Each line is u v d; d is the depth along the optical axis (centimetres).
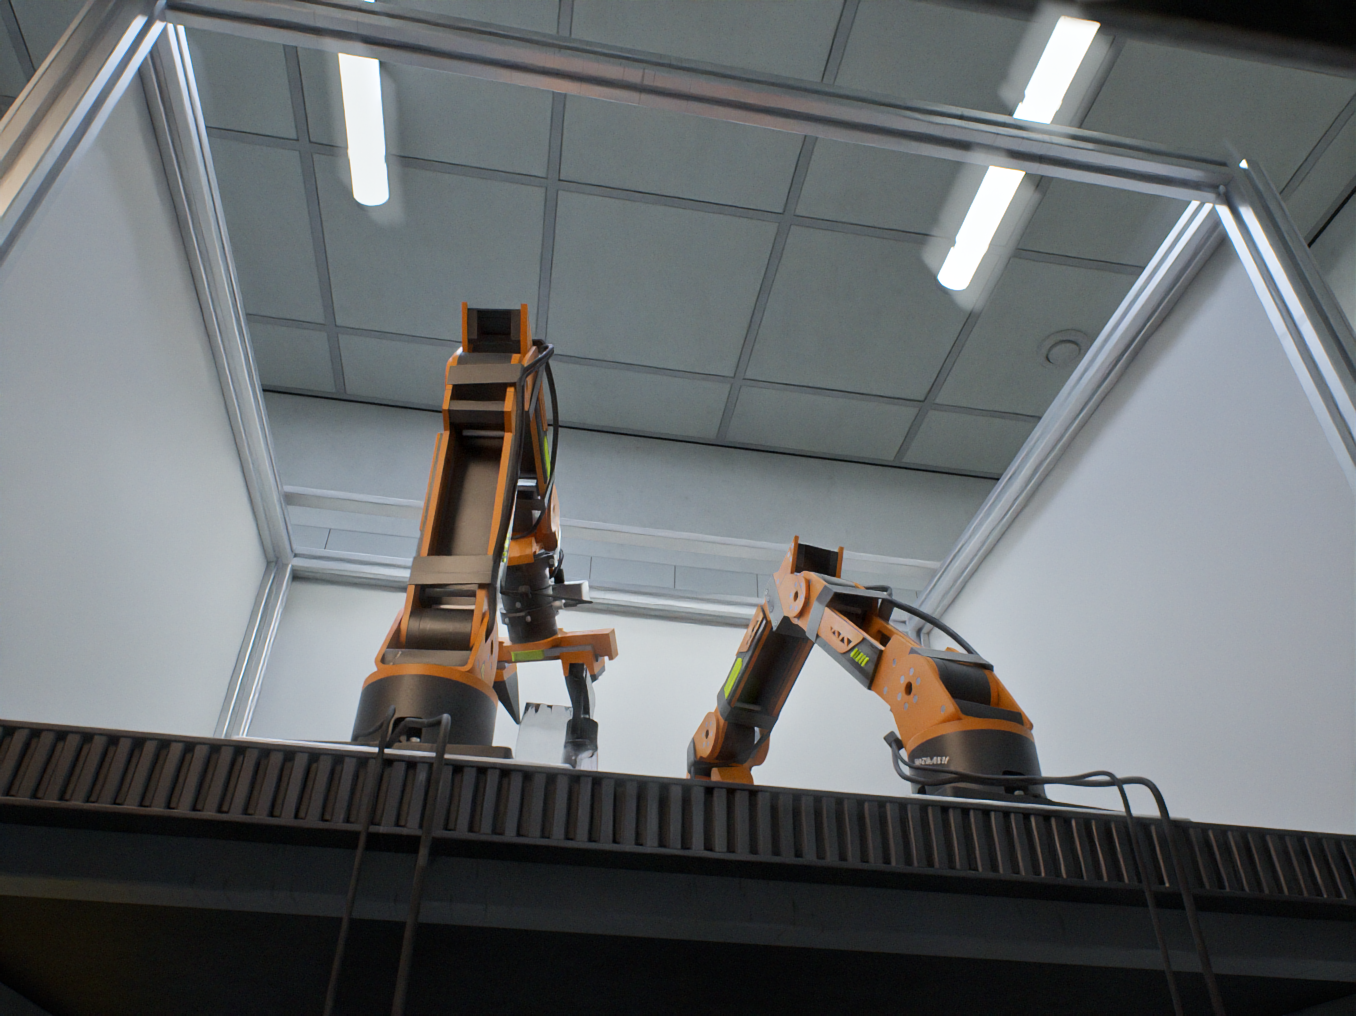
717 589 300.3
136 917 71.1
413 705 65.9
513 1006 93.0
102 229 101.3
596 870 56.5
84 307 99.4
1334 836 61.4
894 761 75.7
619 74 104.4
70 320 96.9
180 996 92.1
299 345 300.1
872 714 185.7
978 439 328.6
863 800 57.5
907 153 245.6
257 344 300.0
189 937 75.2
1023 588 158.3
